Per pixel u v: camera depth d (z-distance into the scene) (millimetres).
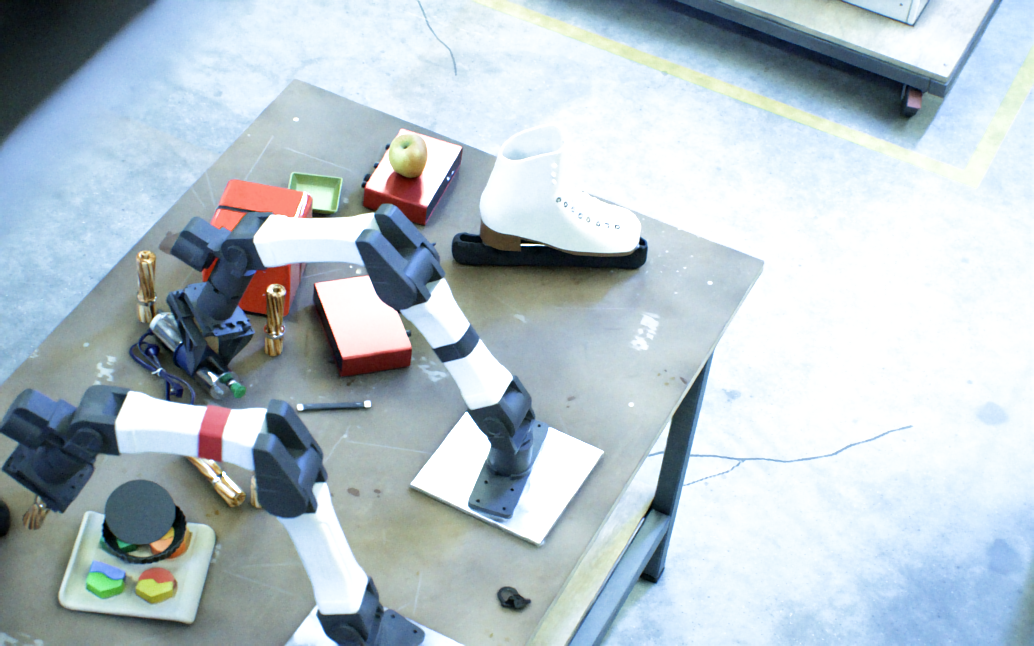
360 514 3370
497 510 3376
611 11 5666
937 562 4484
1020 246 5189
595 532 3396
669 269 3821
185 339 3476
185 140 5152
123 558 3220
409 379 3577
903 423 4748
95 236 4898
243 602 3232
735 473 4598
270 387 3534
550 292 3752
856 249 5123
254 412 2875
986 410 4800
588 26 5612
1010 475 4673
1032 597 4445
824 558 4462
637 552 4161
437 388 3570
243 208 3608
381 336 3573
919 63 5354
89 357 3540
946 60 5373
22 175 231
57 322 4704
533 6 5647
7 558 3244
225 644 3176
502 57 5489
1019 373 4891
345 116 4019
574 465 3469
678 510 4512
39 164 258
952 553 4505
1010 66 5674
